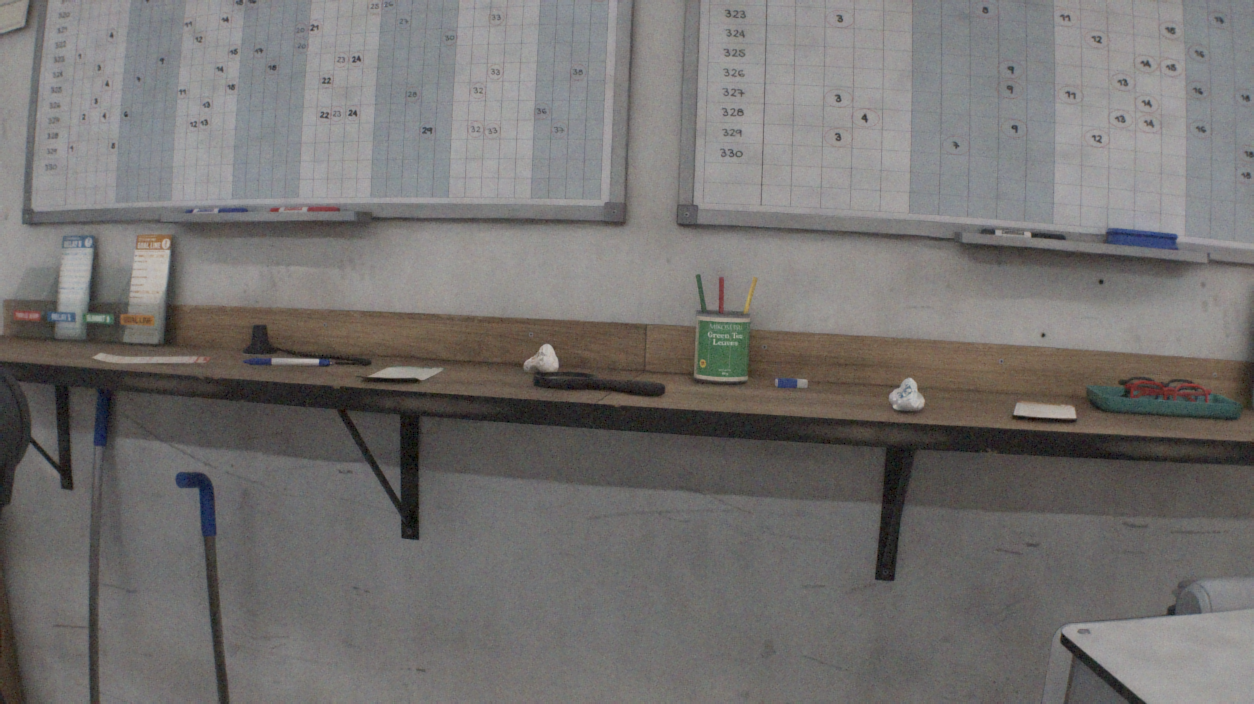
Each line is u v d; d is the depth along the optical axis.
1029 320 1.490
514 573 1.675
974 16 1.435
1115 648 0.753
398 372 1.451
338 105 1.620
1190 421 1.261
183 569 1.794
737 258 1.556
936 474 1.540
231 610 1.784
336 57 1.612
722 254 1.559
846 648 1.594
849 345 1.524
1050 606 1.530
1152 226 1.423
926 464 1.541
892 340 1.512
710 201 1.536
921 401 1.247
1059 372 1.473
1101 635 0.783
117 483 1.801
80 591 1.853
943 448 1.181
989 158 1.457
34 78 1.723
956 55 1.447
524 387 1.360
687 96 1.520
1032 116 1.438
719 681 1.636
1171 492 1.476
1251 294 1.419
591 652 1.668
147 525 1.799
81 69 1.704
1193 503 1.471
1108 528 1.501
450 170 1.599
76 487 1.823
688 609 1.631
